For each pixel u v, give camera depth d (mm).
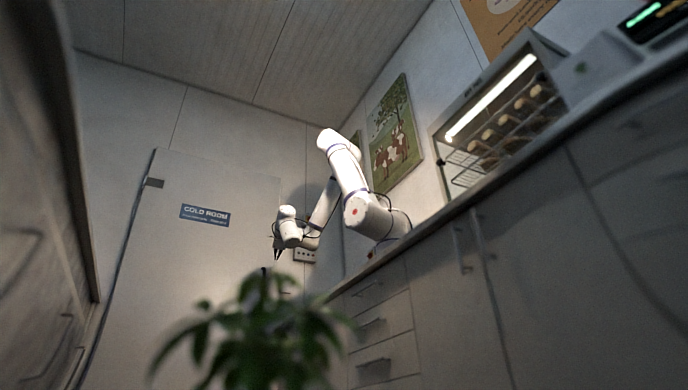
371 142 2973
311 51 3011
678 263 655
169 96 3078
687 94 711
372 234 1623
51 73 753
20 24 660
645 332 669
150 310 2092
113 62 2995
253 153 3163
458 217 1171
